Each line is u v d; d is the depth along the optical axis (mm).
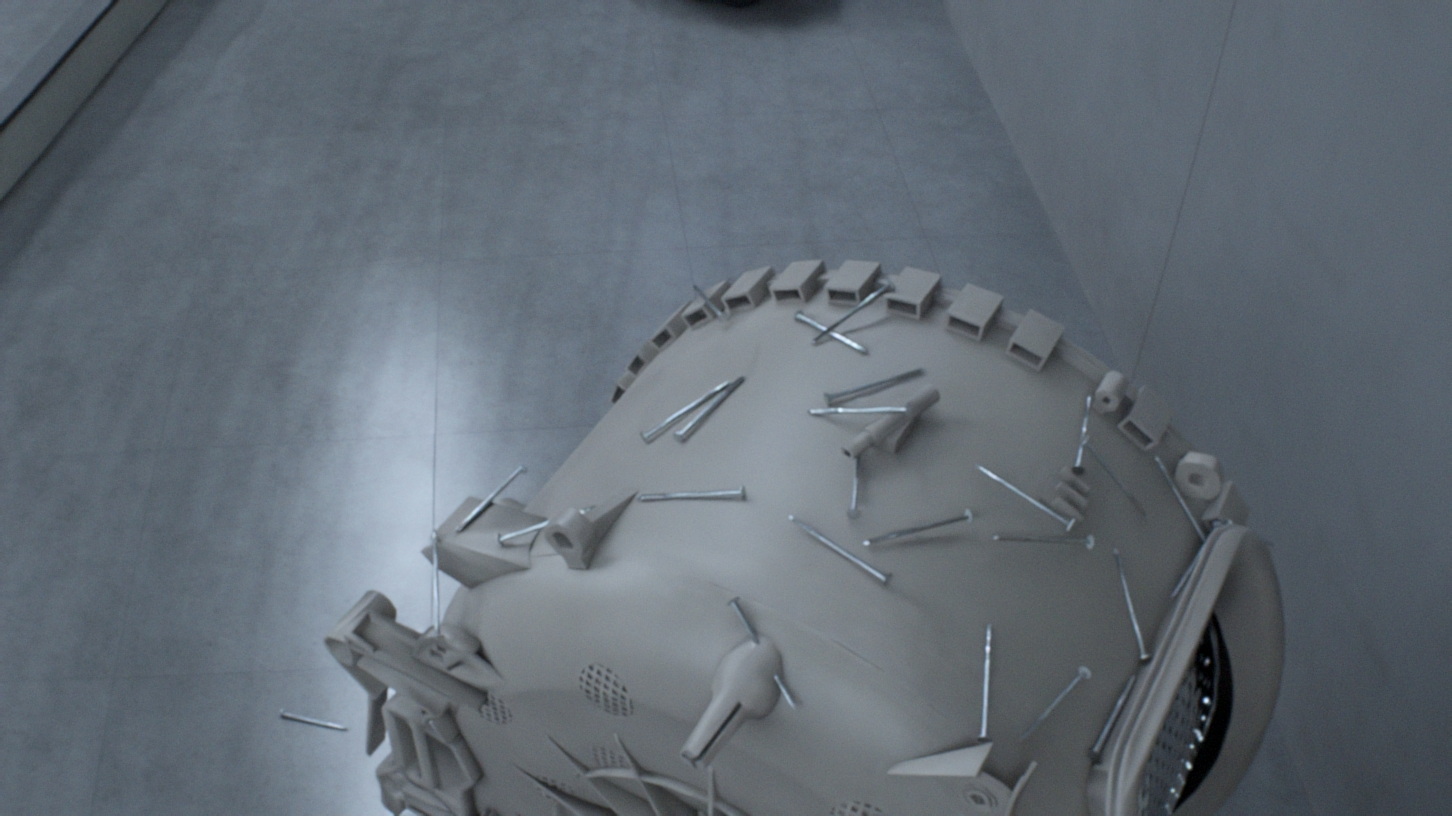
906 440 828
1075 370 884
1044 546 801
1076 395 871
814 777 738
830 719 728
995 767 724
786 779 749
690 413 888
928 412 844
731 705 721
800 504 796
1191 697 895
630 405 959
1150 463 867
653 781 825
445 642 861
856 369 874
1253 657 910
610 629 781
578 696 812
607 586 789
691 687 757
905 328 899
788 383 877
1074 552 807
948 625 752
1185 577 841
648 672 770
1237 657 907
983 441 833
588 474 891
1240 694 926
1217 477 846
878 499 797
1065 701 759
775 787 762
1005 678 747
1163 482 866
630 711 792
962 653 745
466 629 877
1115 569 816
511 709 866
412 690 912
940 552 778
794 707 726
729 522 791
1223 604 884
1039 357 880
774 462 822
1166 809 882
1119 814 710
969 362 875
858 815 736
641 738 805
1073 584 796
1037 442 841
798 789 749
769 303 968
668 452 859
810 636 738
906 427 822
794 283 947
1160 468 860
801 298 945
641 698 778
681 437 858
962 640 749
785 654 738
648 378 990
